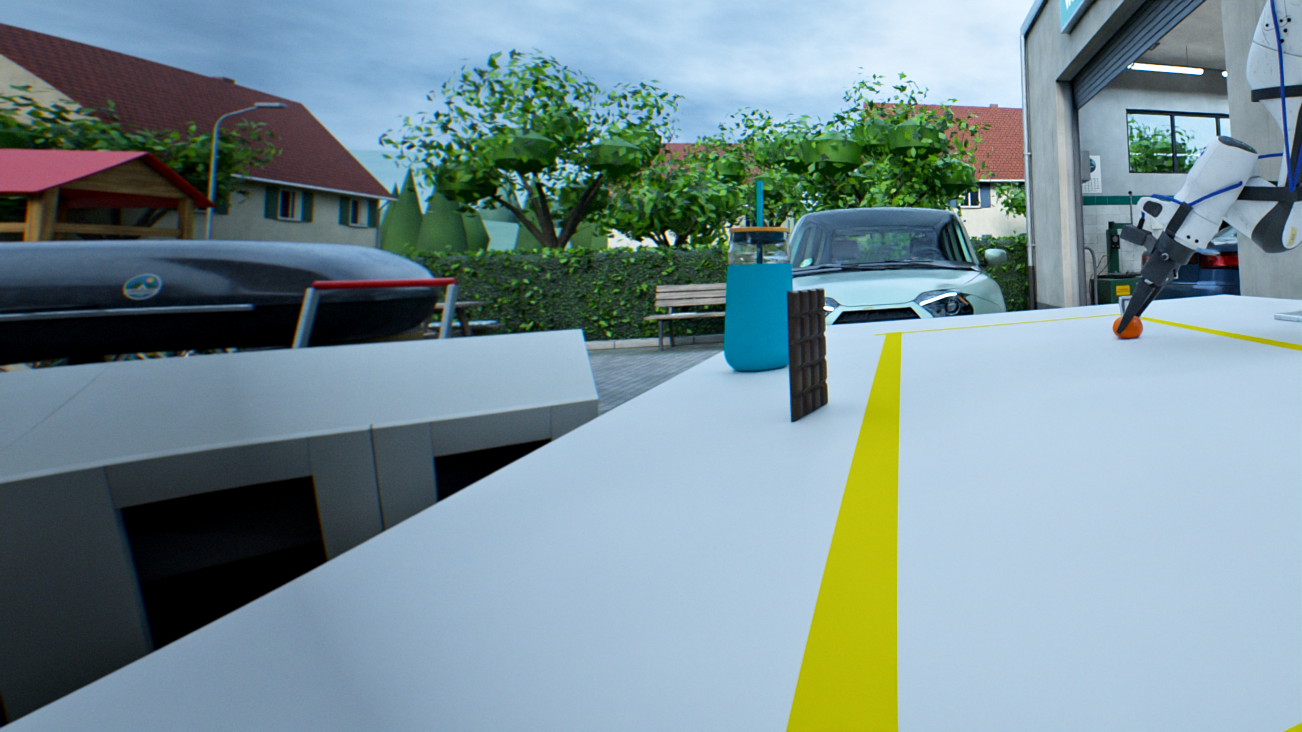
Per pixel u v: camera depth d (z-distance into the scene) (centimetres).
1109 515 29.9
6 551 66.3
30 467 66.7
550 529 28.1
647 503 32.1
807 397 52.8
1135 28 553.6
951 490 34.0
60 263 147.9
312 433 85.7
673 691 16.7
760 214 80.9
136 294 151.6
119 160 465.1
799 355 51.8
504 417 108.0
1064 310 154.7
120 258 153.1
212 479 77.0
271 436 82.0
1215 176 87.8
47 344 145.7
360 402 95.8
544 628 19.5
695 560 25.5
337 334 184.1
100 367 81.8
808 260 392.8
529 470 37.1
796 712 16.1
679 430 47.9
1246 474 34.5
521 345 128.2
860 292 328.1
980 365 76.7
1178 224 89.3
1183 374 64.9
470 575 22.8
